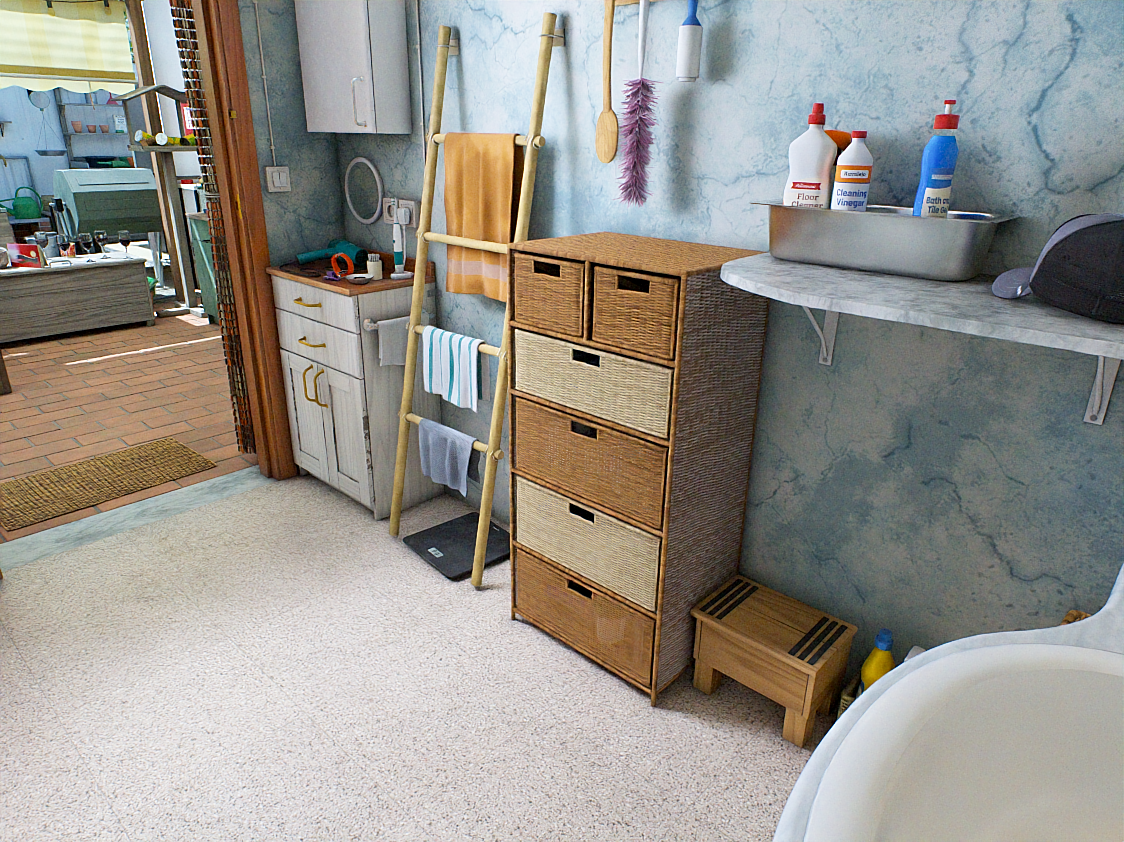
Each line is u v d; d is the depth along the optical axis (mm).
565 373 1695
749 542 1901
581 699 1793
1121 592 740
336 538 2479
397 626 2045
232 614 2084
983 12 1280
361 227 2734
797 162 1431
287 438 2850
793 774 1593
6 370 3732
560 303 1648
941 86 1352
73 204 5222
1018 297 1134
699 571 1772
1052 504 1402
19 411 3526
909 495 1585
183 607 2111
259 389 2771
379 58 2251
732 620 1712
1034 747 633
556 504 1829
